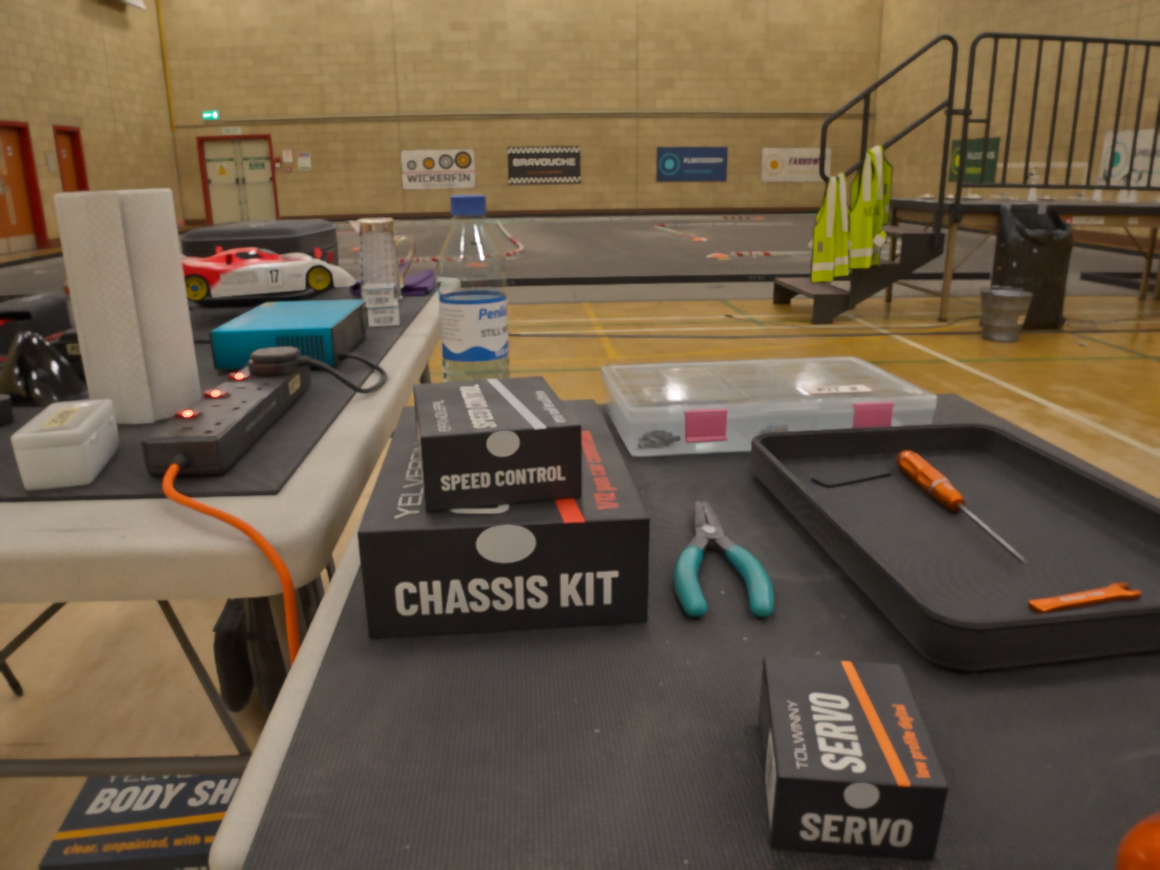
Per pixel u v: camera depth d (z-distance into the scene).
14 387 0.876
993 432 0.656
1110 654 0.387
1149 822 0.196
